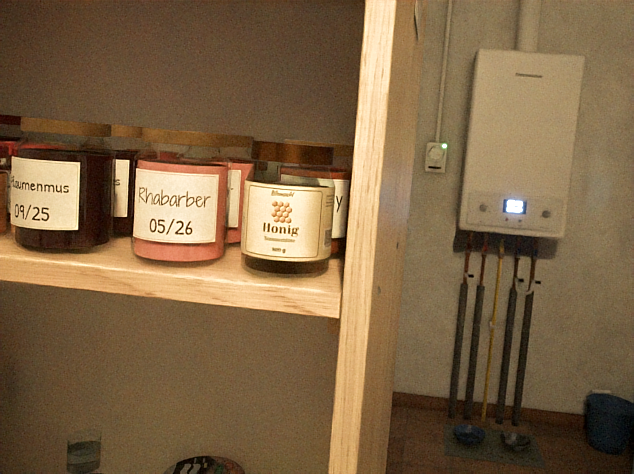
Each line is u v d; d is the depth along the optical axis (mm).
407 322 3011
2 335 789
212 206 473
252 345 757
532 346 2962
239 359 760
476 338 2905
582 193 2867
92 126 482
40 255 472
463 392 3019
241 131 731
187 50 728
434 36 2862
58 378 787
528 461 2597
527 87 2506
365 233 429
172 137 456
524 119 2520
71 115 750
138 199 464
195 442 777
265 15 715
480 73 2519
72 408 790
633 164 2832
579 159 2853
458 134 2896
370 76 418
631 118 2812
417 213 2953
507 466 2550
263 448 769
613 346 2924
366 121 421
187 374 769
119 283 451
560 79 2491
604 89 2811
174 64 731
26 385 793
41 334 783
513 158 2540
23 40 747
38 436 798
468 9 2835
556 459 2645
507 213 2557
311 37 712
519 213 2552
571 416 2966
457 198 2927
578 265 2902
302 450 764
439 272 2971
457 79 2871
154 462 786
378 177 425
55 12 739
